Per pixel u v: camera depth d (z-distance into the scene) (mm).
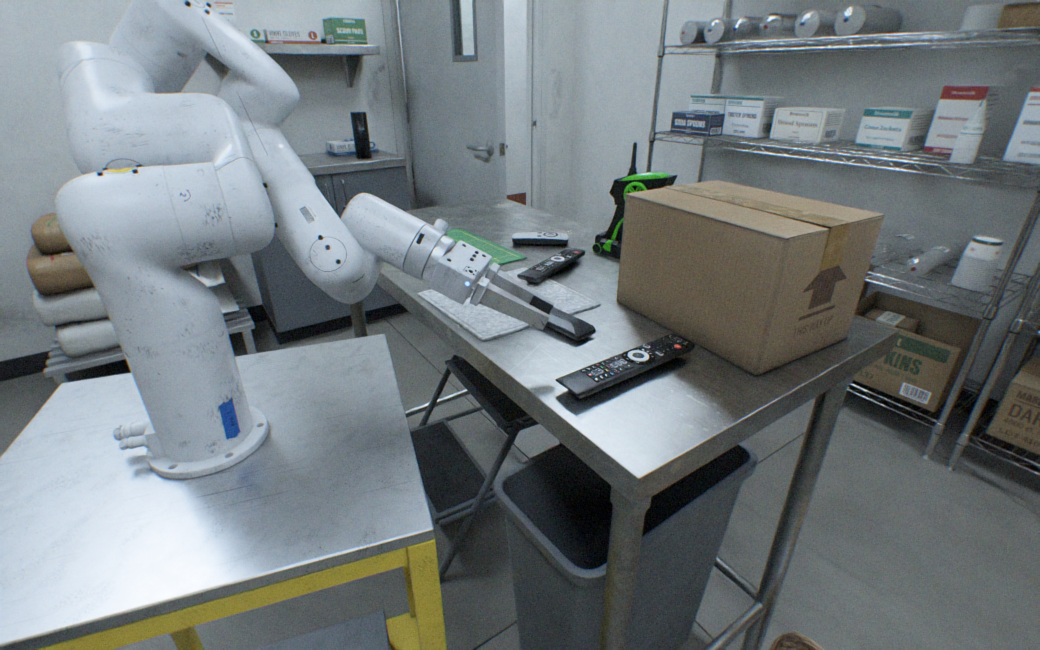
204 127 528
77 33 2143
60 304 2091
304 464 572
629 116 3248
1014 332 1590
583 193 3791
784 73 2410
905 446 1955
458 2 2384
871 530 1601
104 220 443
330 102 2773
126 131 499
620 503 621
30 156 2197
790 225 676
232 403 571
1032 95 1603
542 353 775
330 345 821
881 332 829
